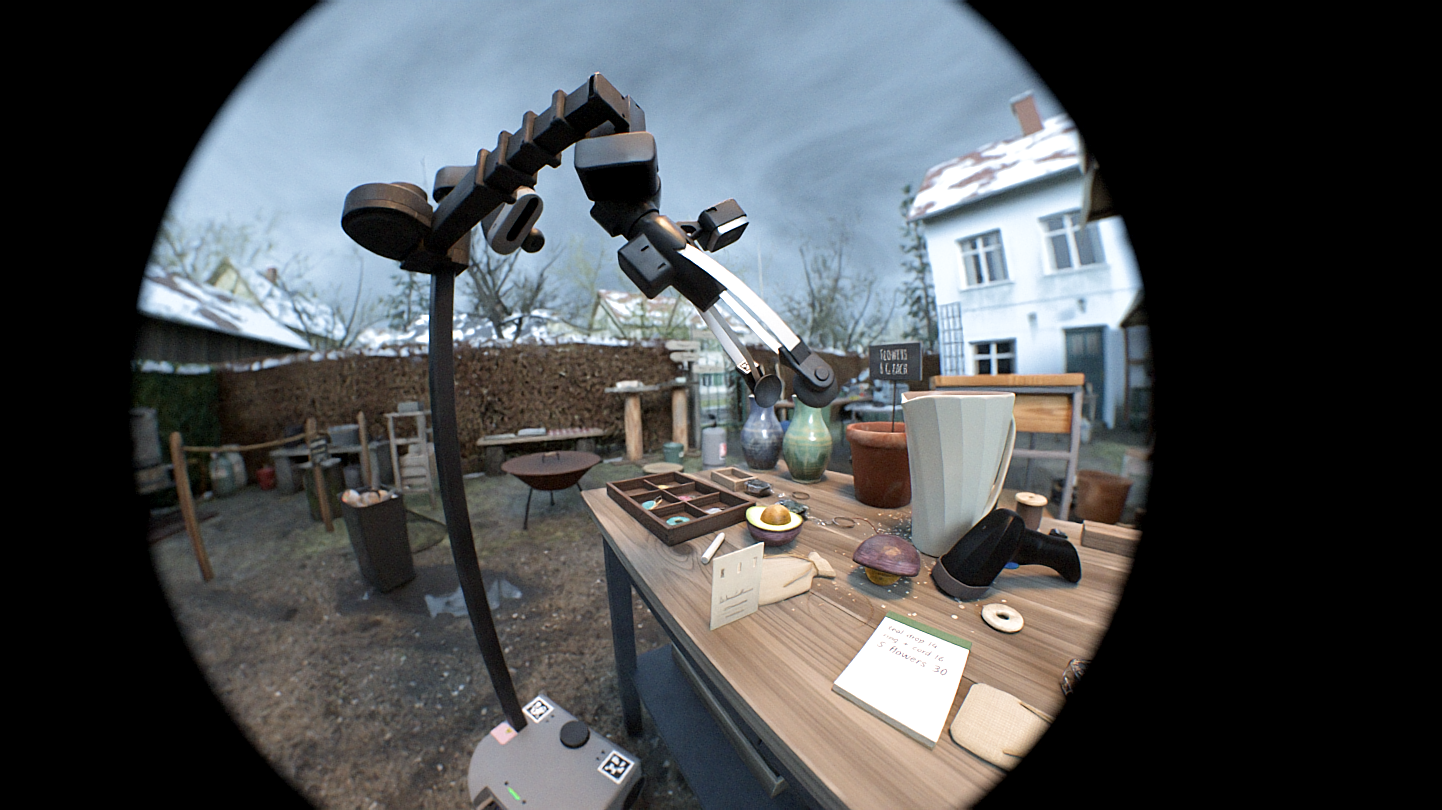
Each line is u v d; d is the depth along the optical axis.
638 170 0.226
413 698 0.642
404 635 0.916
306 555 1.308
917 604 0.200
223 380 2.219
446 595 1.240
